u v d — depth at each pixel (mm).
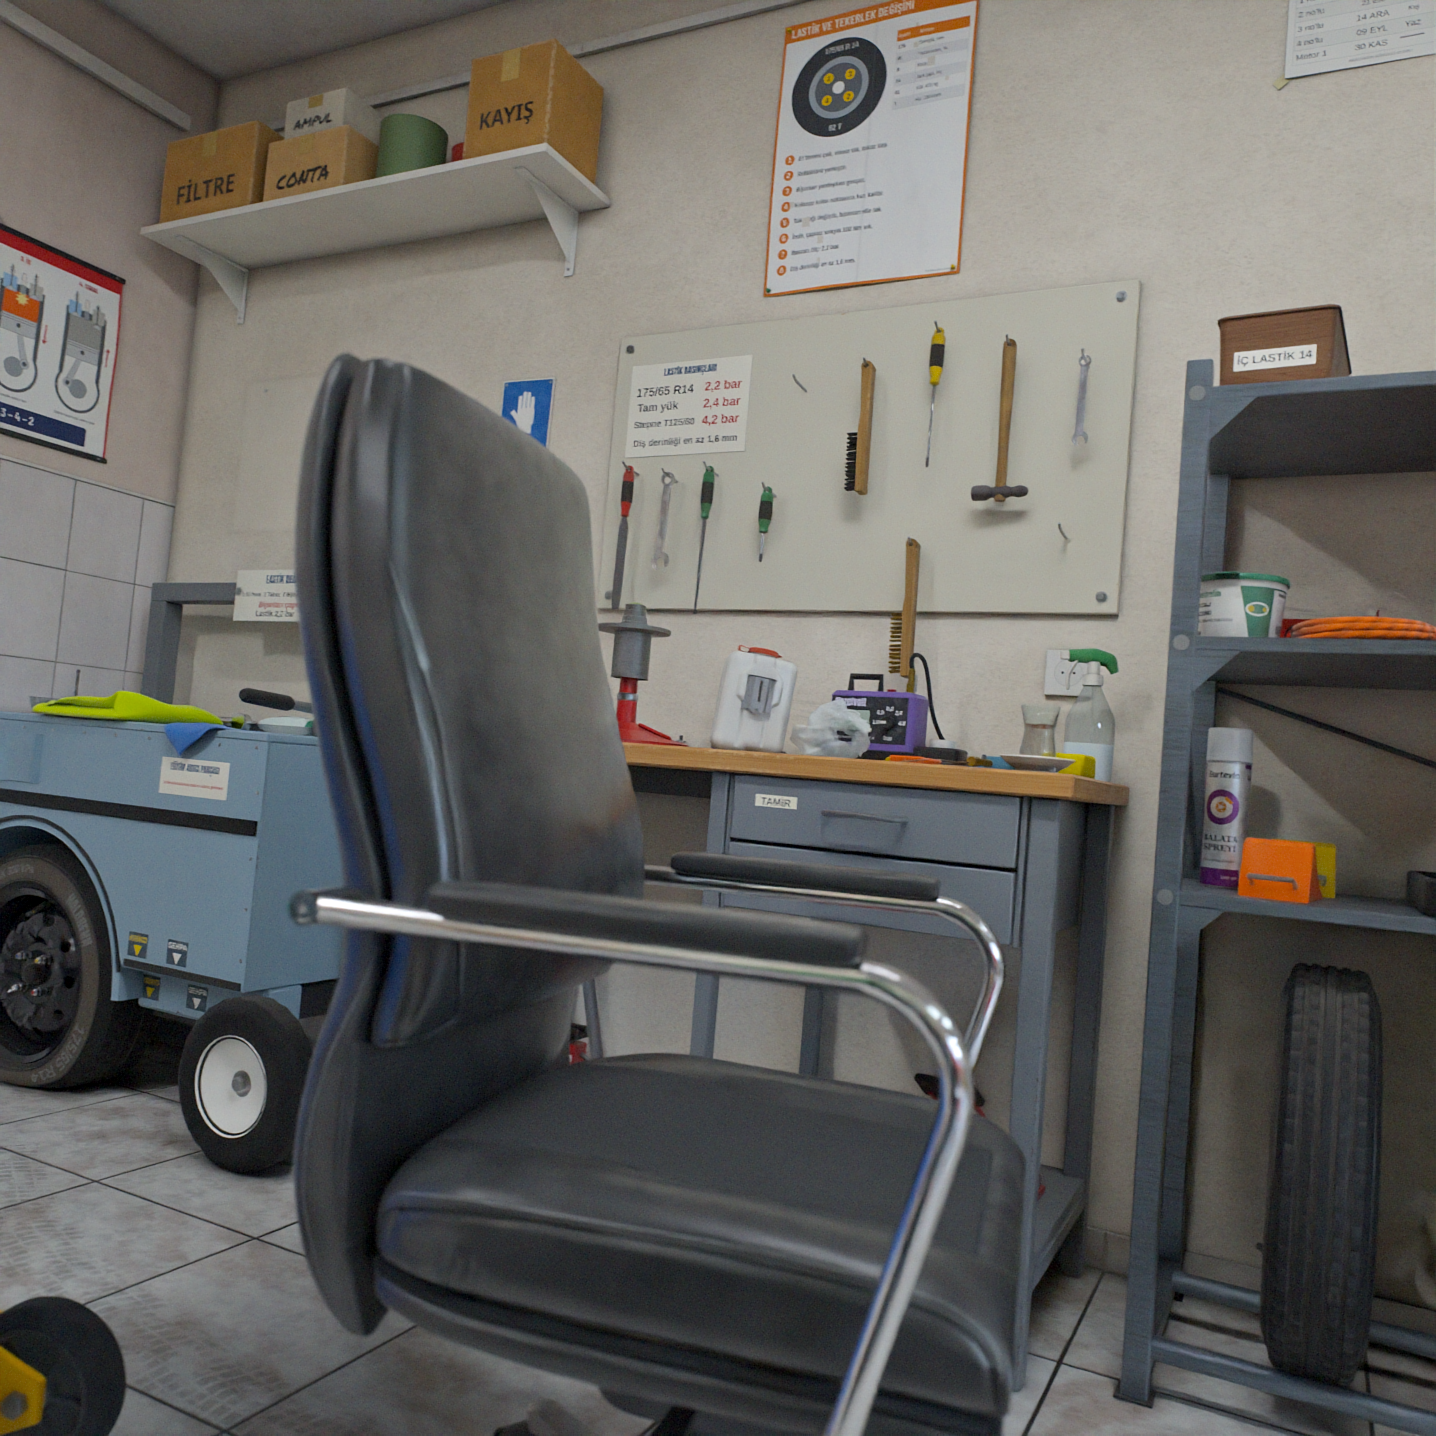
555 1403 1319
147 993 2510
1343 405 1665
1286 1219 1452
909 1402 806
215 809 2377
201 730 2390
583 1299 865
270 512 3173
